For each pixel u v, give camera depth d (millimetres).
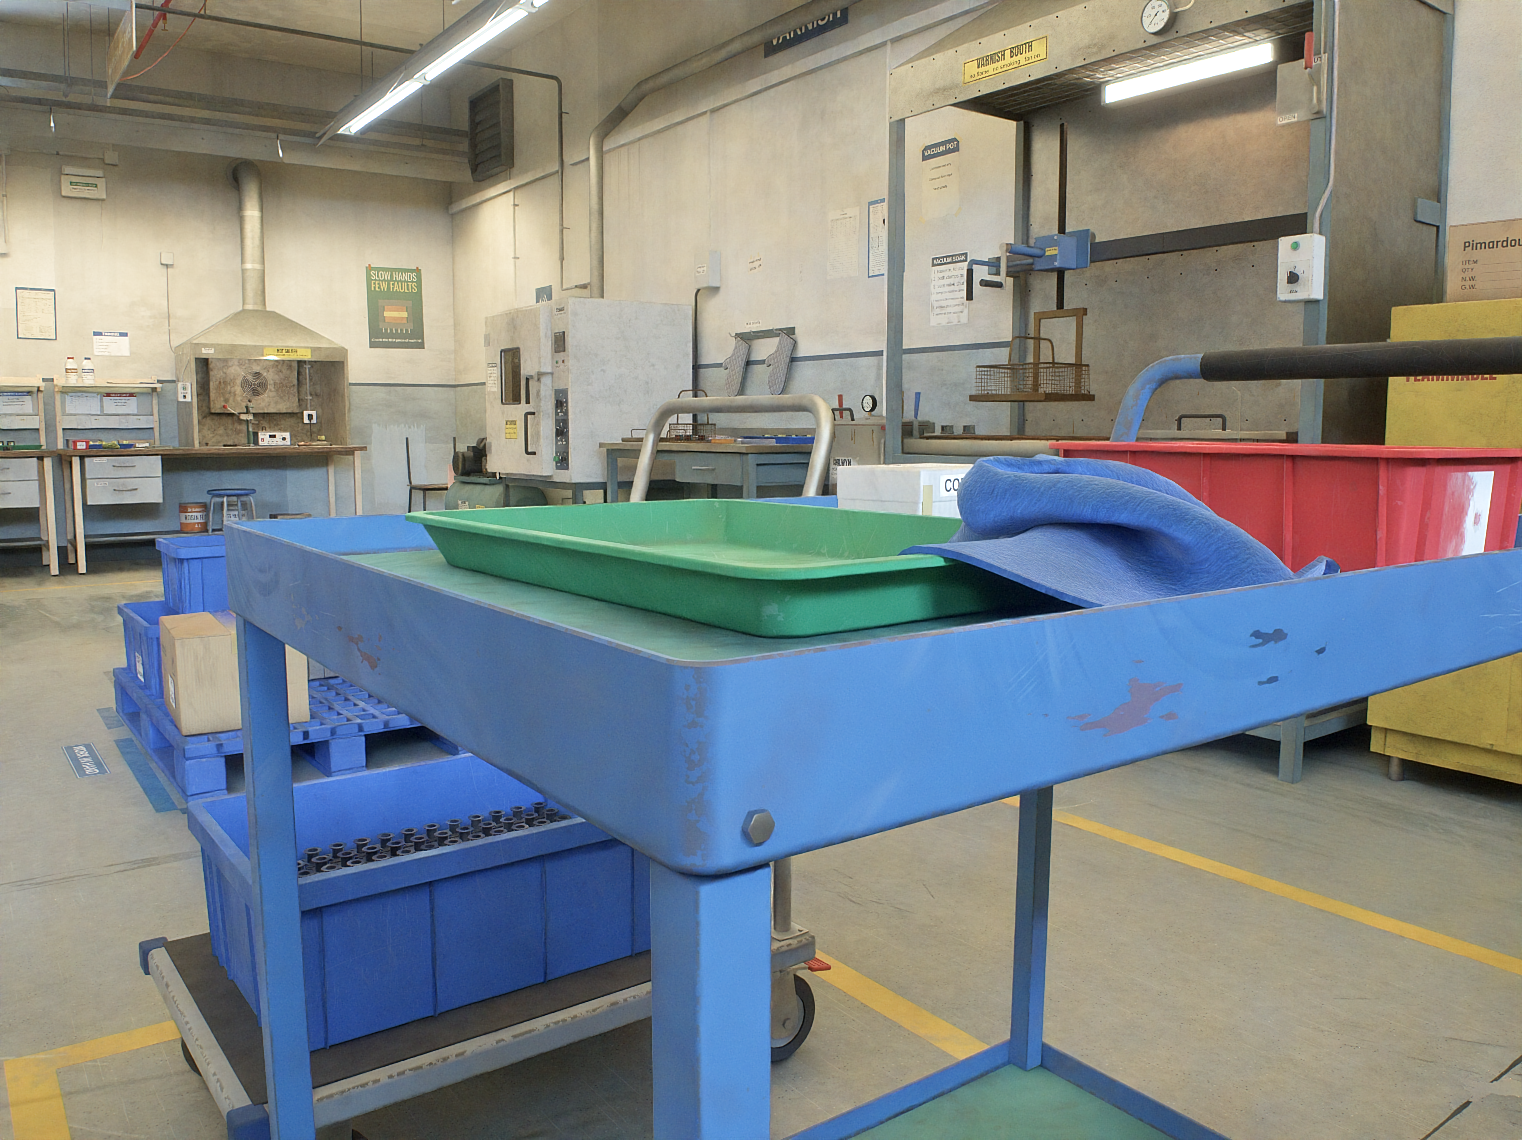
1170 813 2629
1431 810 2627
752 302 5698
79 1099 1465
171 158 7545
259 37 7358
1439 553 646
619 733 316
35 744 3150
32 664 4229
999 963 1888
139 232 7480
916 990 1797
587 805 334
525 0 4730
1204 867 2298
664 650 443
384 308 8481
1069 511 517
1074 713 374
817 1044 1637
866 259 5008
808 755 310
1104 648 380
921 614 506
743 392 5810
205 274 7745
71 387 7338
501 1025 1299
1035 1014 1211
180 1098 1476
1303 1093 1496
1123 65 3596
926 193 4685
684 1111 312
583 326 5651
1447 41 2978
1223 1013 1713
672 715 294
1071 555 507
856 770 320
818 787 313
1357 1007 1722
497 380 6190
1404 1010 1709
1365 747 3164
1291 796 2743
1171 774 2929
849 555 731
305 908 1197
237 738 2717
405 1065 1217
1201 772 2944
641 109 6415
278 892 740
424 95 8494
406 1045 1252
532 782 365
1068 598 468
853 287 5089
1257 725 444
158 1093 1486
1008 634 352
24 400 7151
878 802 327
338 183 8199
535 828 1367
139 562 7511
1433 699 2703
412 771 1615
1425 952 1902
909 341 4830
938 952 1930
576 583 579
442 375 8794
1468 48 3004
